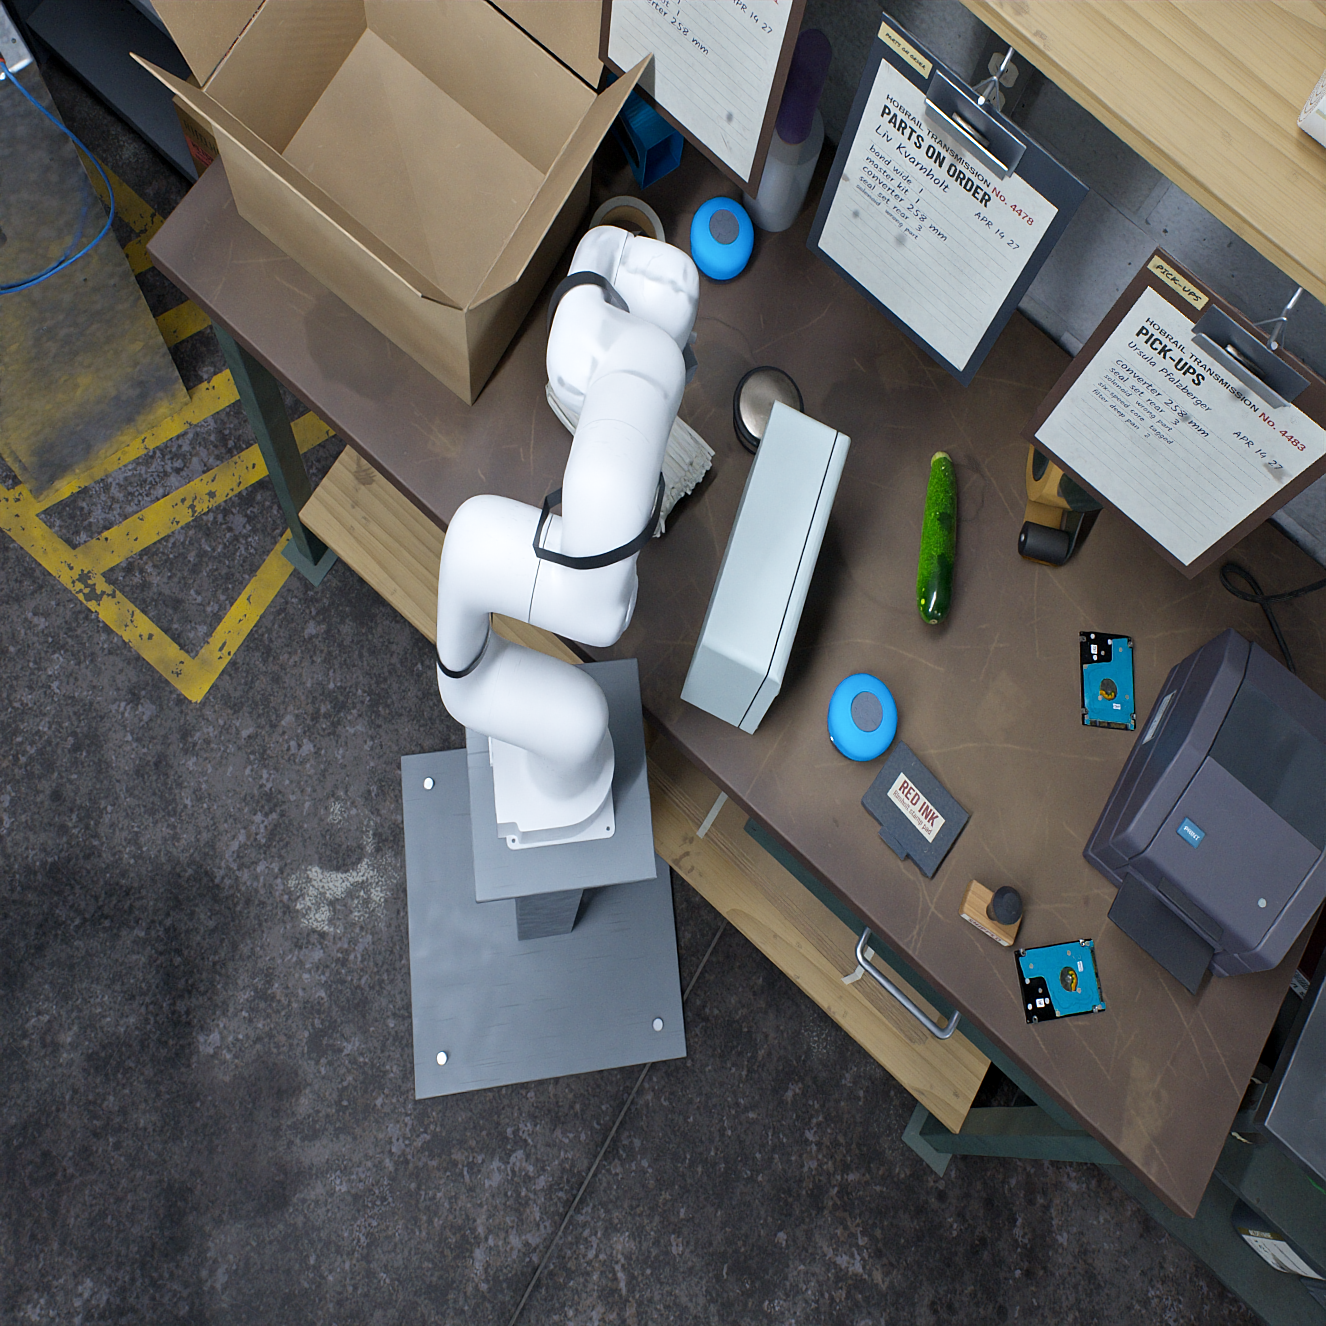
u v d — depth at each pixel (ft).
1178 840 4.913
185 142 8.455
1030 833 5.334
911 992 7.073
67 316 7.105
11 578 8.042
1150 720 5.413
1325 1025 5.437
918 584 5.353
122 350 7.600
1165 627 5.608
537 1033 7.758
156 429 8.352
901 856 5.190
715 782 5.322
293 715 8.050
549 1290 7.497
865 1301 7.686
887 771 5.259
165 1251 7.324
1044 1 3.744
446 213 5.632
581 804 4.819
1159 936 5.088
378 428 5.393
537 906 6.751
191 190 5.528
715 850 7.418
